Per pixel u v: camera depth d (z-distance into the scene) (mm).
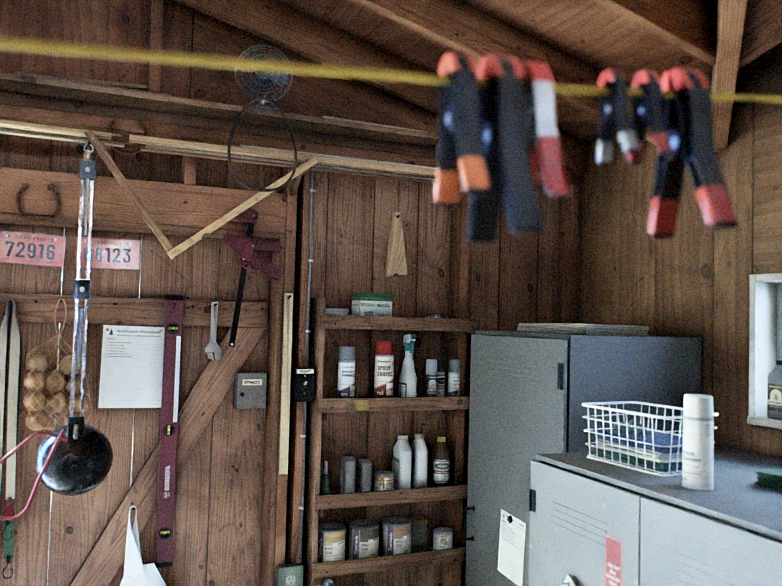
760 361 2172
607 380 2208
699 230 2399
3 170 2164
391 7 2092
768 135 2168
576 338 2167
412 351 2630
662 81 859
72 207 2236
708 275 2355
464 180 713
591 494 1781
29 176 2191
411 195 2792
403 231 2774
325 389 2632
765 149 2175
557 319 3039
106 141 2167
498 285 2936
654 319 2573
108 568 2339
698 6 1878
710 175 811
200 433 2466
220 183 2505
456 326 2677
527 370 2327
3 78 2056
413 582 2747
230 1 2410
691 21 1867
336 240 2666
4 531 2243
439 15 2154
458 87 728
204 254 2509
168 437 2391
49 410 2303
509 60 759
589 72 2367
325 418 2480
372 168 2446
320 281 2637
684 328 2440
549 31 2230
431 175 2536
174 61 660
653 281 2584
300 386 2459
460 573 2727
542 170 752
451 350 2799
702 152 817
